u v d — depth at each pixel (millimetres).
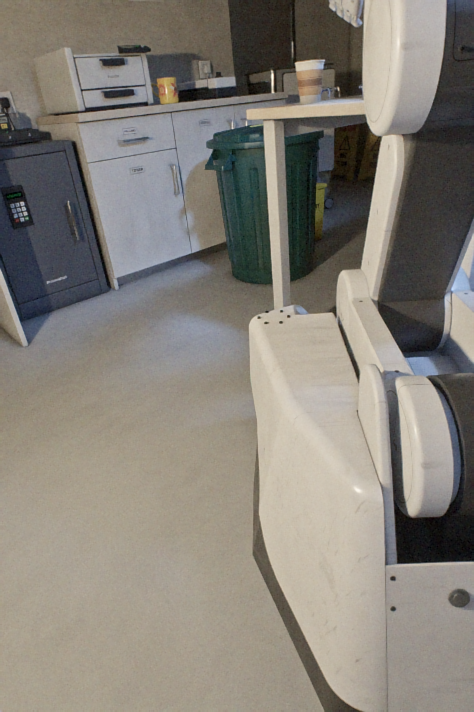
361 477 500
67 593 827
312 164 1892
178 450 1139
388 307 752
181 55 2480
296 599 630
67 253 1989
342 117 1352
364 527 491
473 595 491
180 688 676
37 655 737
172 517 957
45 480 1089
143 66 1959
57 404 1370
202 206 2339
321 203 2496
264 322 852
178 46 2453
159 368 1501
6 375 1554
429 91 452
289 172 1826
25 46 2002
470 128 521
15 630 776
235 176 1867
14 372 1568
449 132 524
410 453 463
